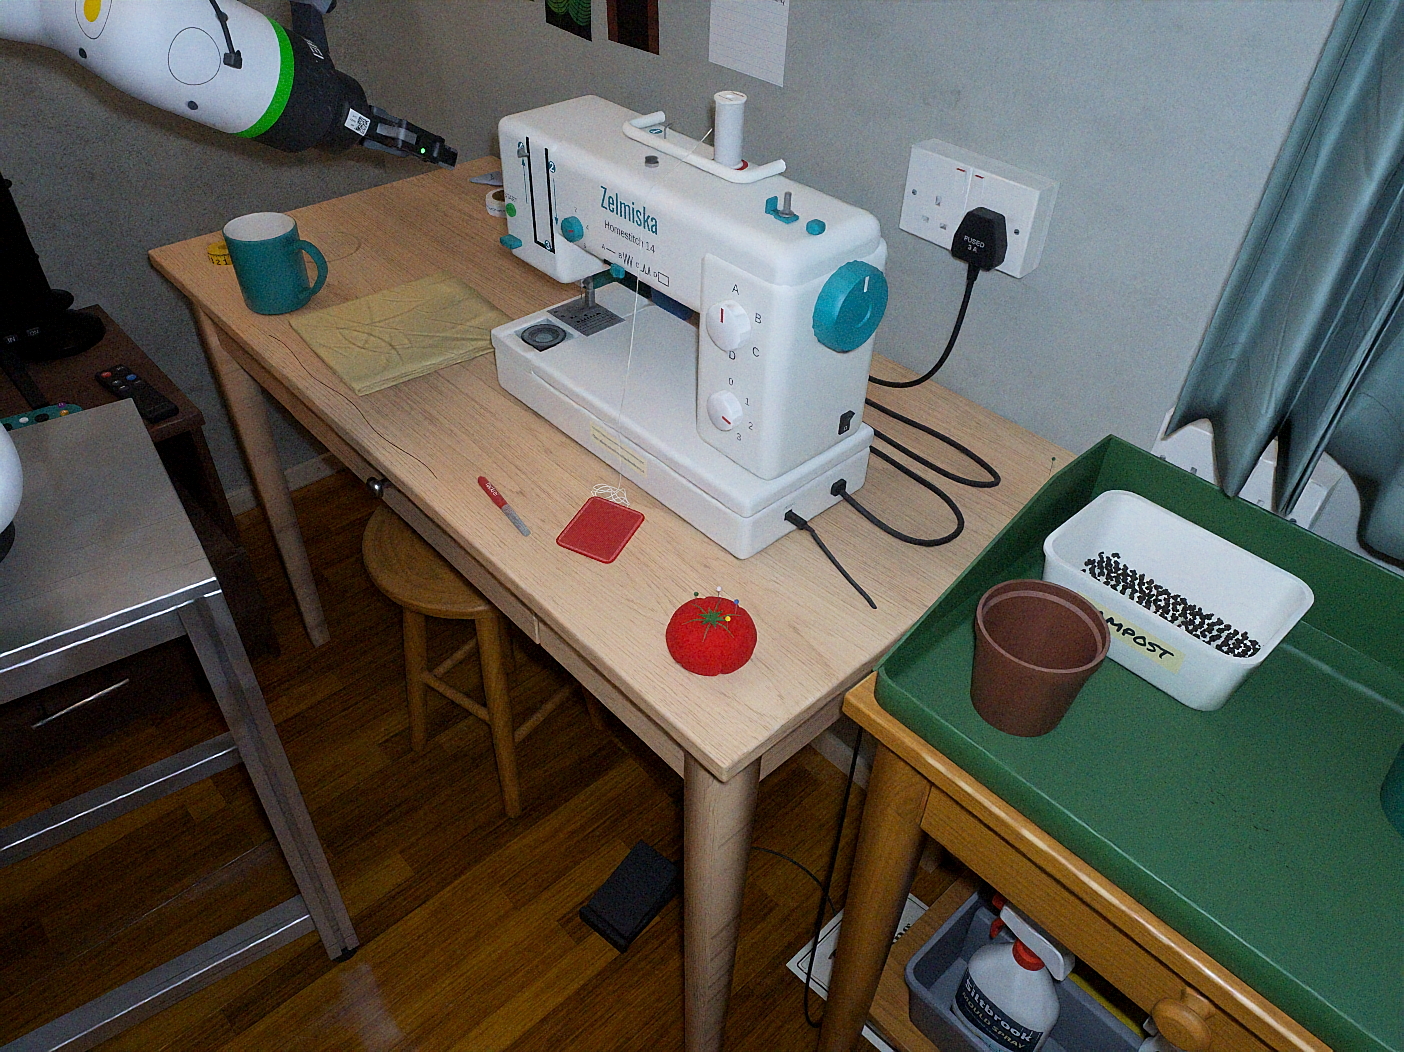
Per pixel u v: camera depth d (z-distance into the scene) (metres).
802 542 0.928
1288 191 0.692
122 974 1.355
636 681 0.798
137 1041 1.291
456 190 1.511
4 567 0.931
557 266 0.959
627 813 1.562
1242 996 0.610
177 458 1.633
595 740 1.666
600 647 0.824
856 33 1.030
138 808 1.547
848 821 1.561
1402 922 0.644
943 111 0.995
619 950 1.389
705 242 0.786
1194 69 0.811
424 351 1.141
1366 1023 0.595
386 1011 1.327
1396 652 0.759
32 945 1.382
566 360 1.009
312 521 2.063
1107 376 0.987
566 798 1.580
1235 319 0.759
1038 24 0.888
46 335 1.474
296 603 1.756
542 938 1.407
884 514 0.962
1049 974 1.001
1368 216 0.616
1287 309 0.689
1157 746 0.745
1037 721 0.731
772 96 1.148
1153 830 0.691
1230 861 0.674
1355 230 0.614
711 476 0.873
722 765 0.741
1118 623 0.779
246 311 1.222
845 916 0.992
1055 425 1.056
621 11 1.267
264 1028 1.307
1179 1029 0.663
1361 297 0.690
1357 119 0.643
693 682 0.798
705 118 1.241
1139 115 0.858
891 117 1.042
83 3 0.765
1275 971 0.590
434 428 1.049
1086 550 0.875
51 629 0.875
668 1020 1.327
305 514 2.079
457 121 1.668
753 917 1.438
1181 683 0.762
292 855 1.196
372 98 1.847
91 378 1.501
